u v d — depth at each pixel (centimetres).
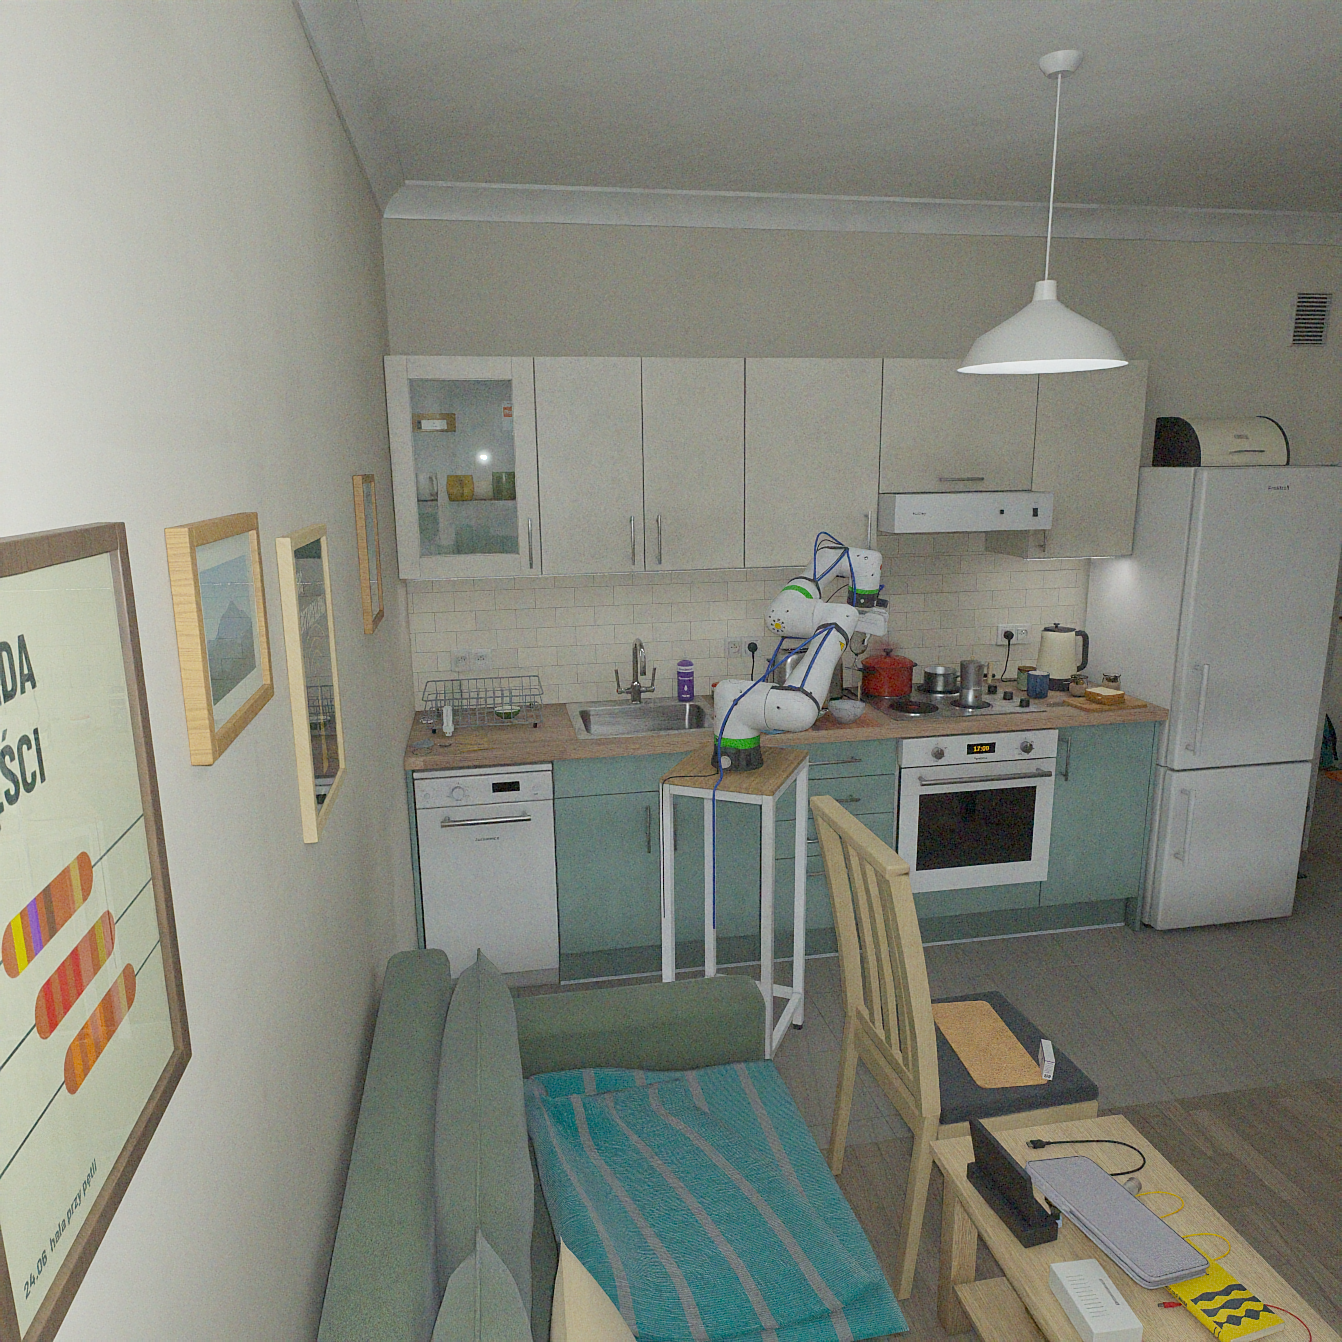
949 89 252.6
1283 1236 234.8
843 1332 159.2
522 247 346.3
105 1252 70.4
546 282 350.1
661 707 378.4
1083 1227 170.5
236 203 127.1
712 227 355.8
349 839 194.1
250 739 119.8
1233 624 354.5
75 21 76.7
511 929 336.1
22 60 67.1
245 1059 110.0
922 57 232.1
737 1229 179.0
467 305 347.0
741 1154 198.1
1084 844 372.0
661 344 361.8
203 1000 96.0
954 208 363.8
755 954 363.9
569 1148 197.8
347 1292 130.1
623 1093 216.0
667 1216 182.2
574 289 352.3
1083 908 385.8
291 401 157.5
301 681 143.8
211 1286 93.8
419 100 255.4
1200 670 352.5
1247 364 405.7
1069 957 366.4
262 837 123.2
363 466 249.5
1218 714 361.4
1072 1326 162.9
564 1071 219.7
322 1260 146.5
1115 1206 177.7
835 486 350.8
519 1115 164.7
